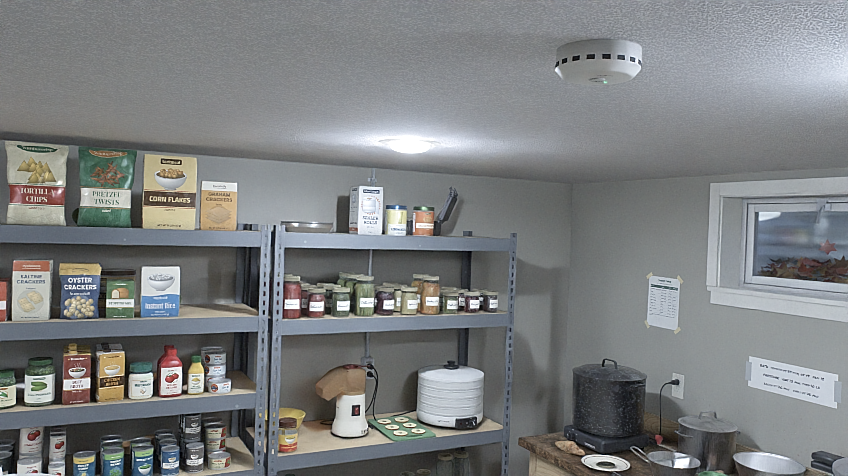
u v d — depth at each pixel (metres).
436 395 3.287
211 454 2.824
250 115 1.880
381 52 1.141
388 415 3.503
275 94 1.554
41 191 2.477
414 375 3.636
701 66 1.159
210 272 3.149
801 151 2.231
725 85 1.298
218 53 1.187
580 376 3.141
